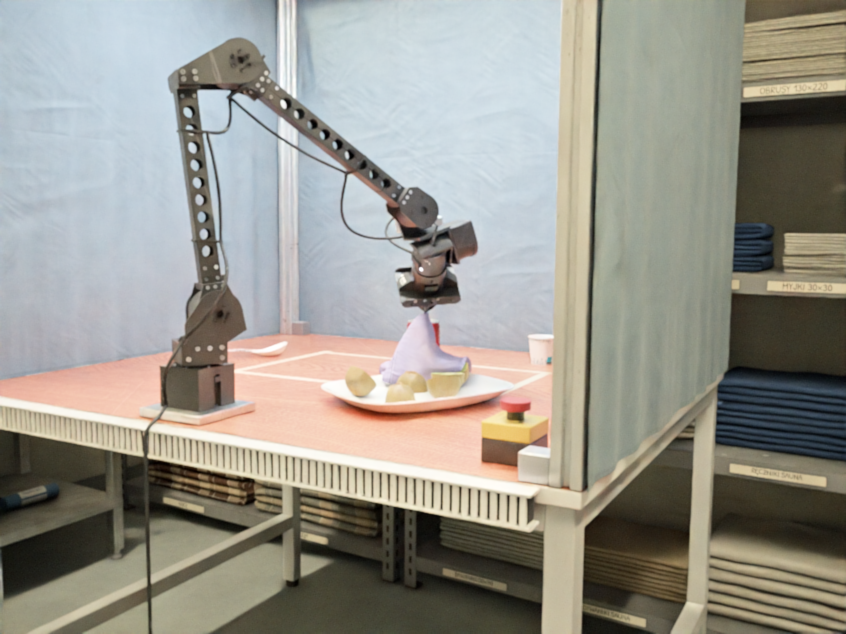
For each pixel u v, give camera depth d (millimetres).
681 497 2493
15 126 1614
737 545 2038
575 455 949
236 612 2256
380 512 2542
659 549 2202
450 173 2099
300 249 2355
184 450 1216
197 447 1202
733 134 1704
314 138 1368
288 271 2325
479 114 2052
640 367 1127
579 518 983
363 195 2237
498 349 2079
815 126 2217
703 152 1422
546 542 988
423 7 2097
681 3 1209
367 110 2206
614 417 1023
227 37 2112
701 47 1361
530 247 2019
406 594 2376
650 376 1198
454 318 2131
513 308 2053
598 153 907
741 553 1996
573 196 932
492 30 2014
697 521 1826
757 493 2377
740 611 2009
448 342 2144
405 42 2129
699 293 1472
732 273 1920
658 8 1114
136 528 2880
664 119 1170
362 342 2196
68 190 1723
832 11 2172
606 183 949
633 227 1066
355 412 1355
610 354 999
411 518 2392
